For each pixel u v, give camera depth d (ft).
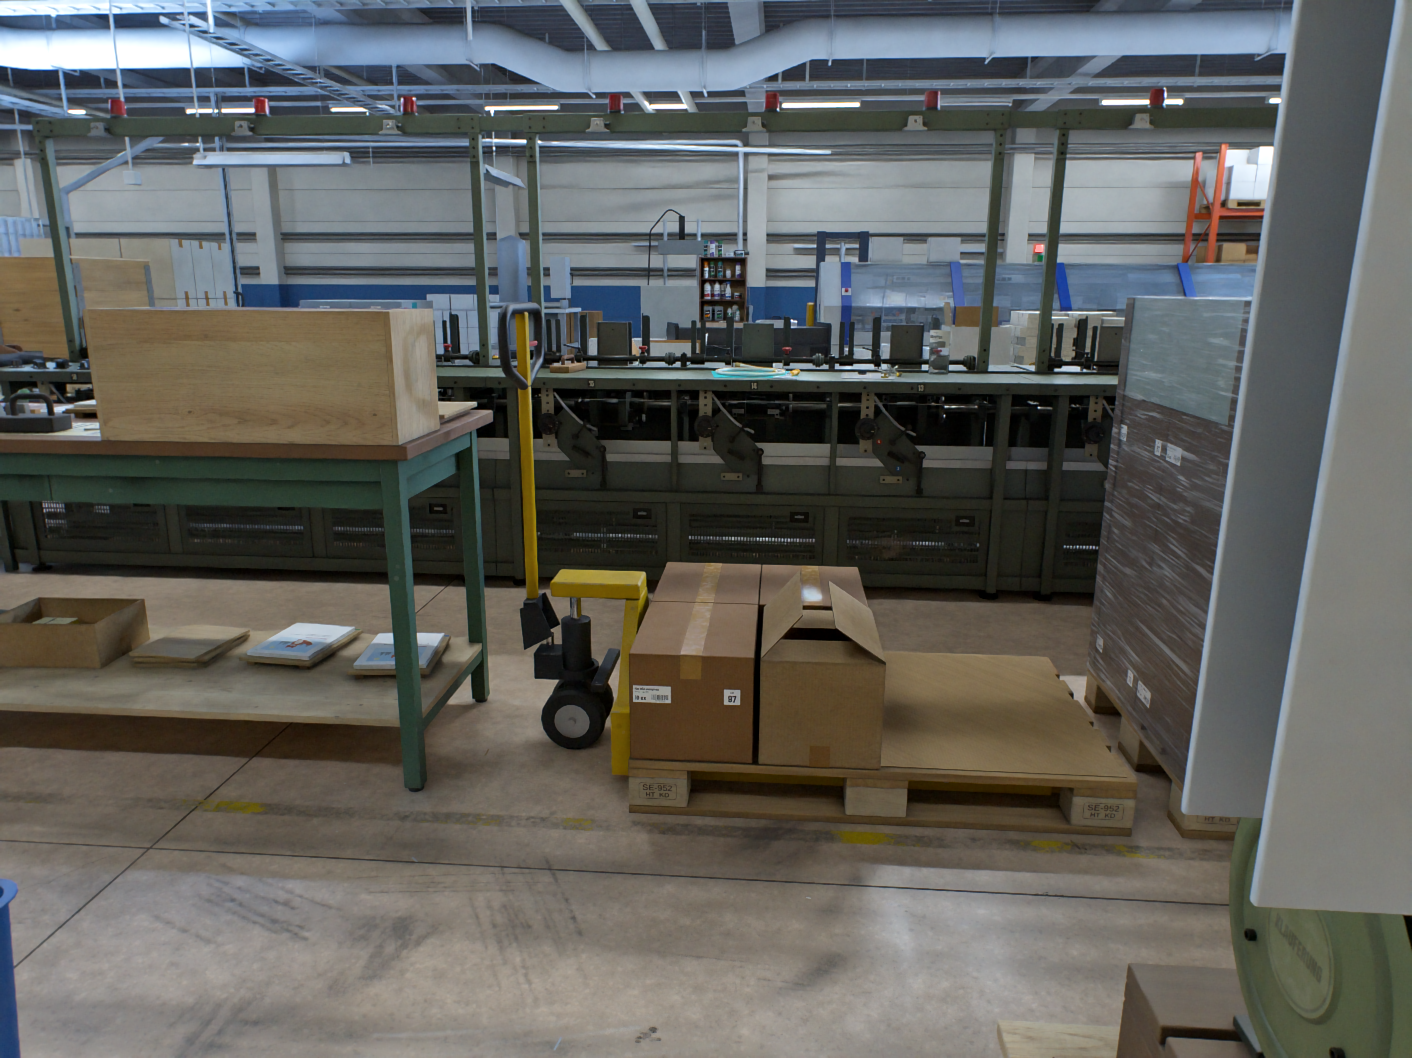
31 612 9.571
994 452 12.929
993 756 7.786
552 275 36.635
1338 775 0.772
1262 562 0.881
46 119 14.094
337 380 7.206
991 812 7.736
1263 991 2.568
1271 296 0.826
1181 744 7.608
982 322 13.729
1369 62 0.777
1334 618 0.742
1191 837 7.500
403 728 7.993
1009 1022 3.731
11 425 7.793
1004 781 7.496
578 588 8.563
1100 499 13.007
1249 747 0.925
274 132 13.876
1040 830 7.571
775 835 7.524
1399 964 2.020
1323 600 0.739
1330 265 0.816
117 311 7.215
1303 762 0.772
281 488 7.727
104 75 47.628
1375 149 0.666
